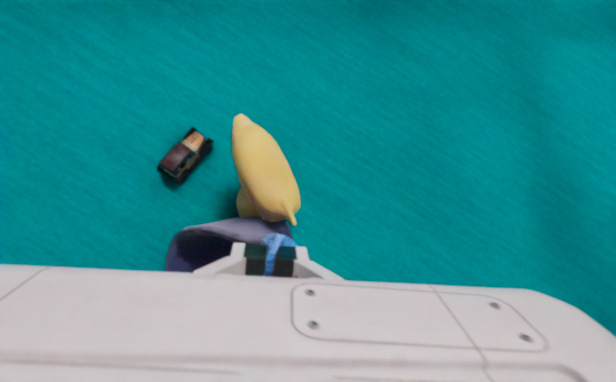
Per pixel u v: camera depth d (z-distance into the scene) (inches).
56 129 13.23
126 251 12.40
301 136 15.29
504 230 15.91
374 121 16.33
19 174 12.48
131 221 12.75
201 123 14.52
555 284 15.57
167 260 12.21
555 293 15.43
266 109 15.35
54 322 3.22
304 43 16.92
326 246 13.96
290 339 3.34
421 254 14.70
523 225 16.21
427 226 15.17
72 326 3.20
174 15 15.90
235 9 16.71
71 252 12.04
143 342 3.10
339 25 17.73
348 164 15.33
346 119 16.04
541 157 17.73
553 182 17.38
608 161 18.60
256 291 4.07
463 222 15.60
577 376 3.33
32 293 3.59
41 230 12.06
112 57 14.63
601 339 3.86
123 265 12.24
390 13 18.73
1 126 12.86
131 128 13.84
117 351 2.97
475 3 20.39
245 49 16.11
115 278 4.01
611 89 20.47
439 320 3.90
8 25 14.14
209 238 12.44
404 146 16.23
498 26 20.18
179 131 14.21
